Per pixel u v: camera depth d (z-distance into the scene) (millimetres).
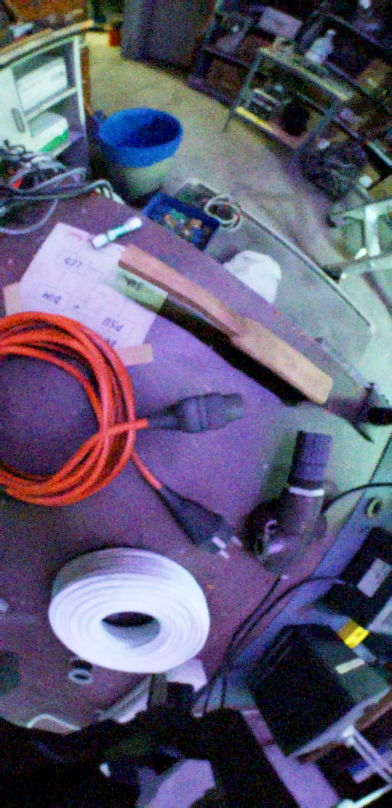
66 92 417
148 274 197
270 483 288
